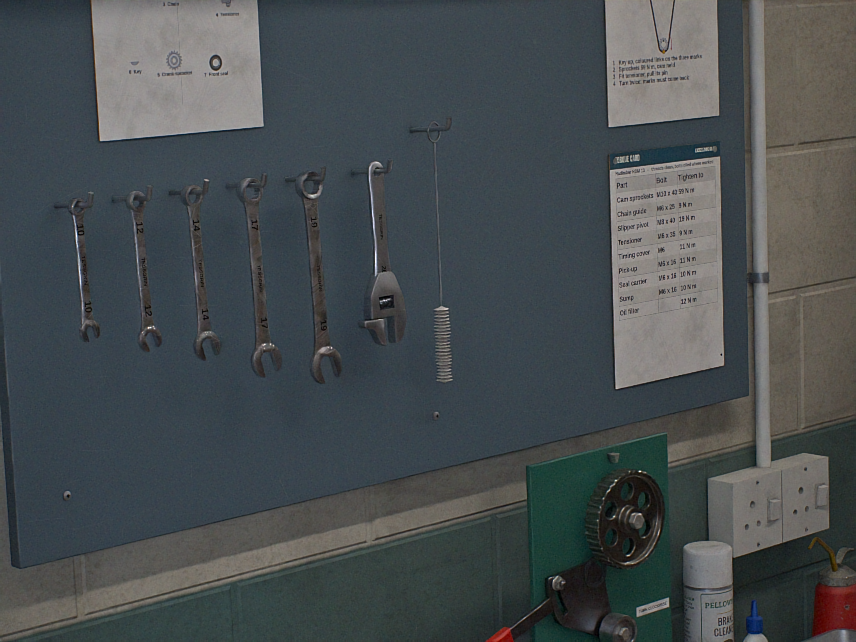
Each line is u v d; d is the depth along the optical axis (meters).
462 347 2.596
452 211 2.566
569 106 2.682
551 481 2.590
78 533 2.253
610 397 2.777
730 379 2.932
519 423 2.671
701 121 2.848
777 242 3.025
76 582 2.299
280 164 2.389
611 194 2.742
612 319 2.767
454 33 2.544
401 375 2.534
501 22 2.593
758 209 2.963
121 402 2.275
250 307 2.378
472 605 2.690
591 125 2.711
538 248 2.667
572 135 2.690
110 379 2.264
